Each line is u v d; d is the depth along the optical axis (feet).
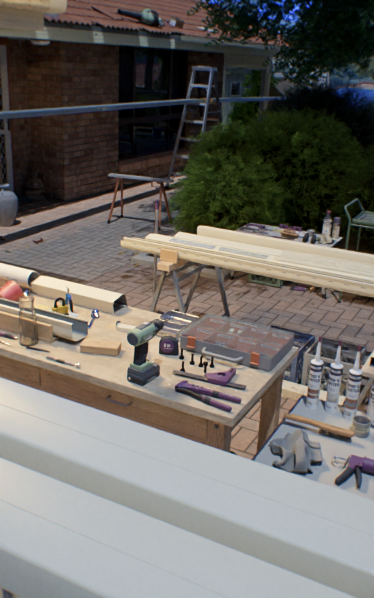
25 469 2.146
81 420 2.448
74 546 1.822
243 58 46.552
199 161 25.540
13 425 2.394
